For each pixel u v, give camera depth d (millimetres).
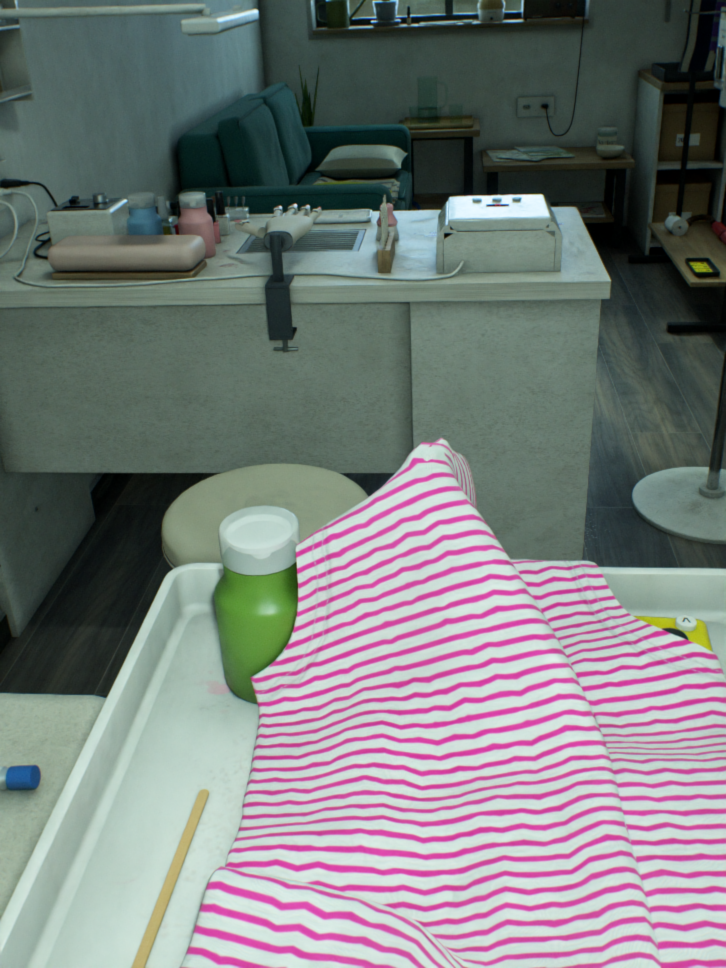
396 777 537
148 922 478
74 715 834
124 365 1891
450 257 1671
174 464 1983
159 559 2348
